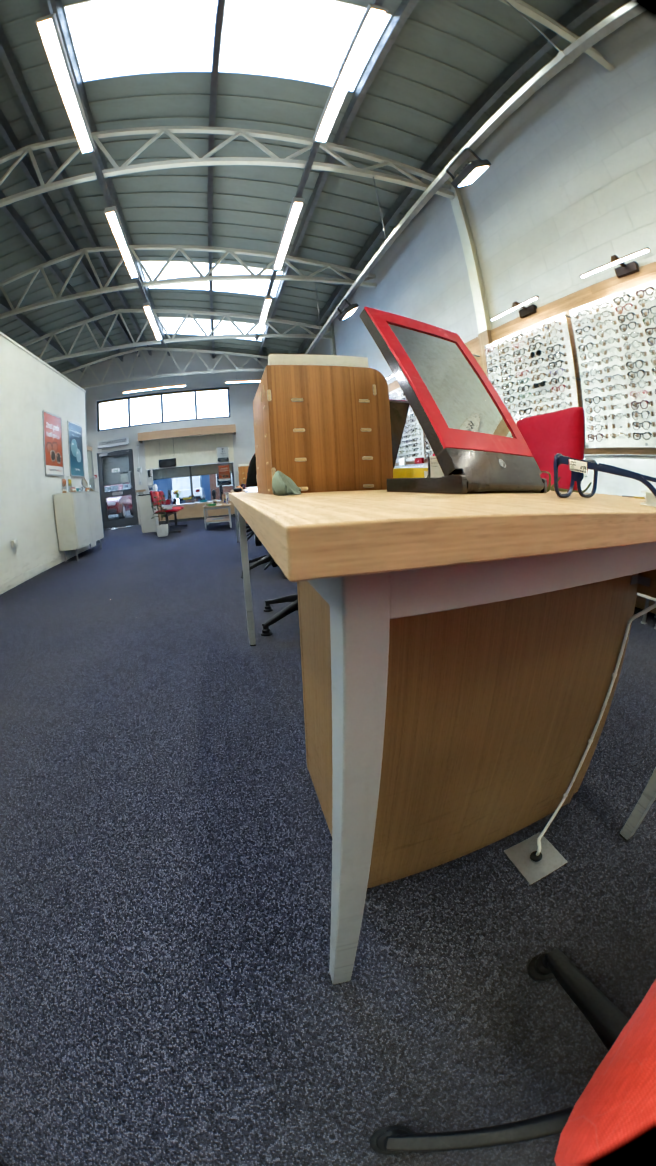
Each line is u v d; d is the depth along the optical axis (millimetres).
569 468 346
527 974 295
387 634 221
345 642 217
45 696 1309
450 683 474
